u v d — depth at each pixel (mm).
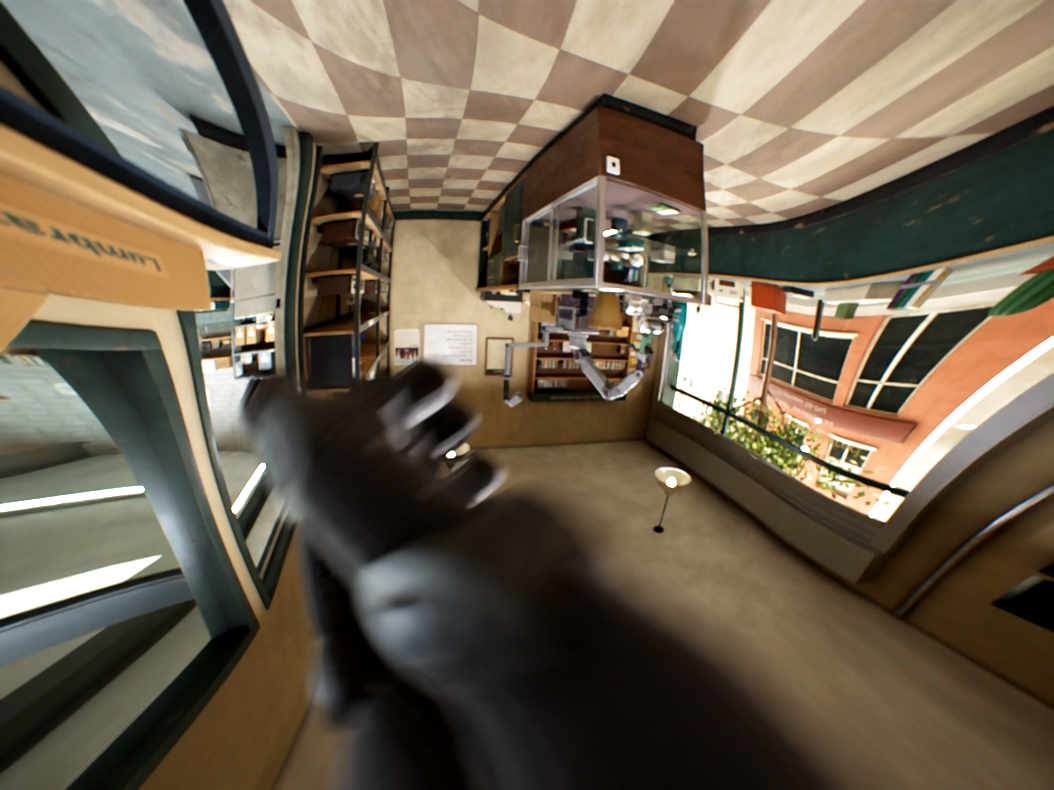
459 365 4311
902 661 1682
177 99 1315
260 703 952
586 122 1194
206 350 3324
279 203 1540
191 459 715
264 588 1024
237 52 487
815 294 2207
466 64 963
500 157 2015
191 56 1121
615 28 841
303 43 964
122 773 691
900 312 6435
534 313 2312
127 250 326
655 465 4424
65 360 584
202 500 746
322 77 1050
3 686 1493
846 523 2009
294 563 1473
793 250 2020
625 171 1195
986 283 4290
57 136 288
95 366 593
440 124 1428
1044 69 1243
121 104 1459
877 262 1617
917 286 1534
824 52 969
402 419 91
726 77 978
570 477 4061
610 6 801
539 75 1002
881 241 1613
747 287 3108
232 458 3594
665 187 1251
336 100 1142
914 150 1437
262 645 954
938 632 1835
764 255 2315
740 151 1329
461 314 4136
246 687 888
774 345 6093
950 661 1755
